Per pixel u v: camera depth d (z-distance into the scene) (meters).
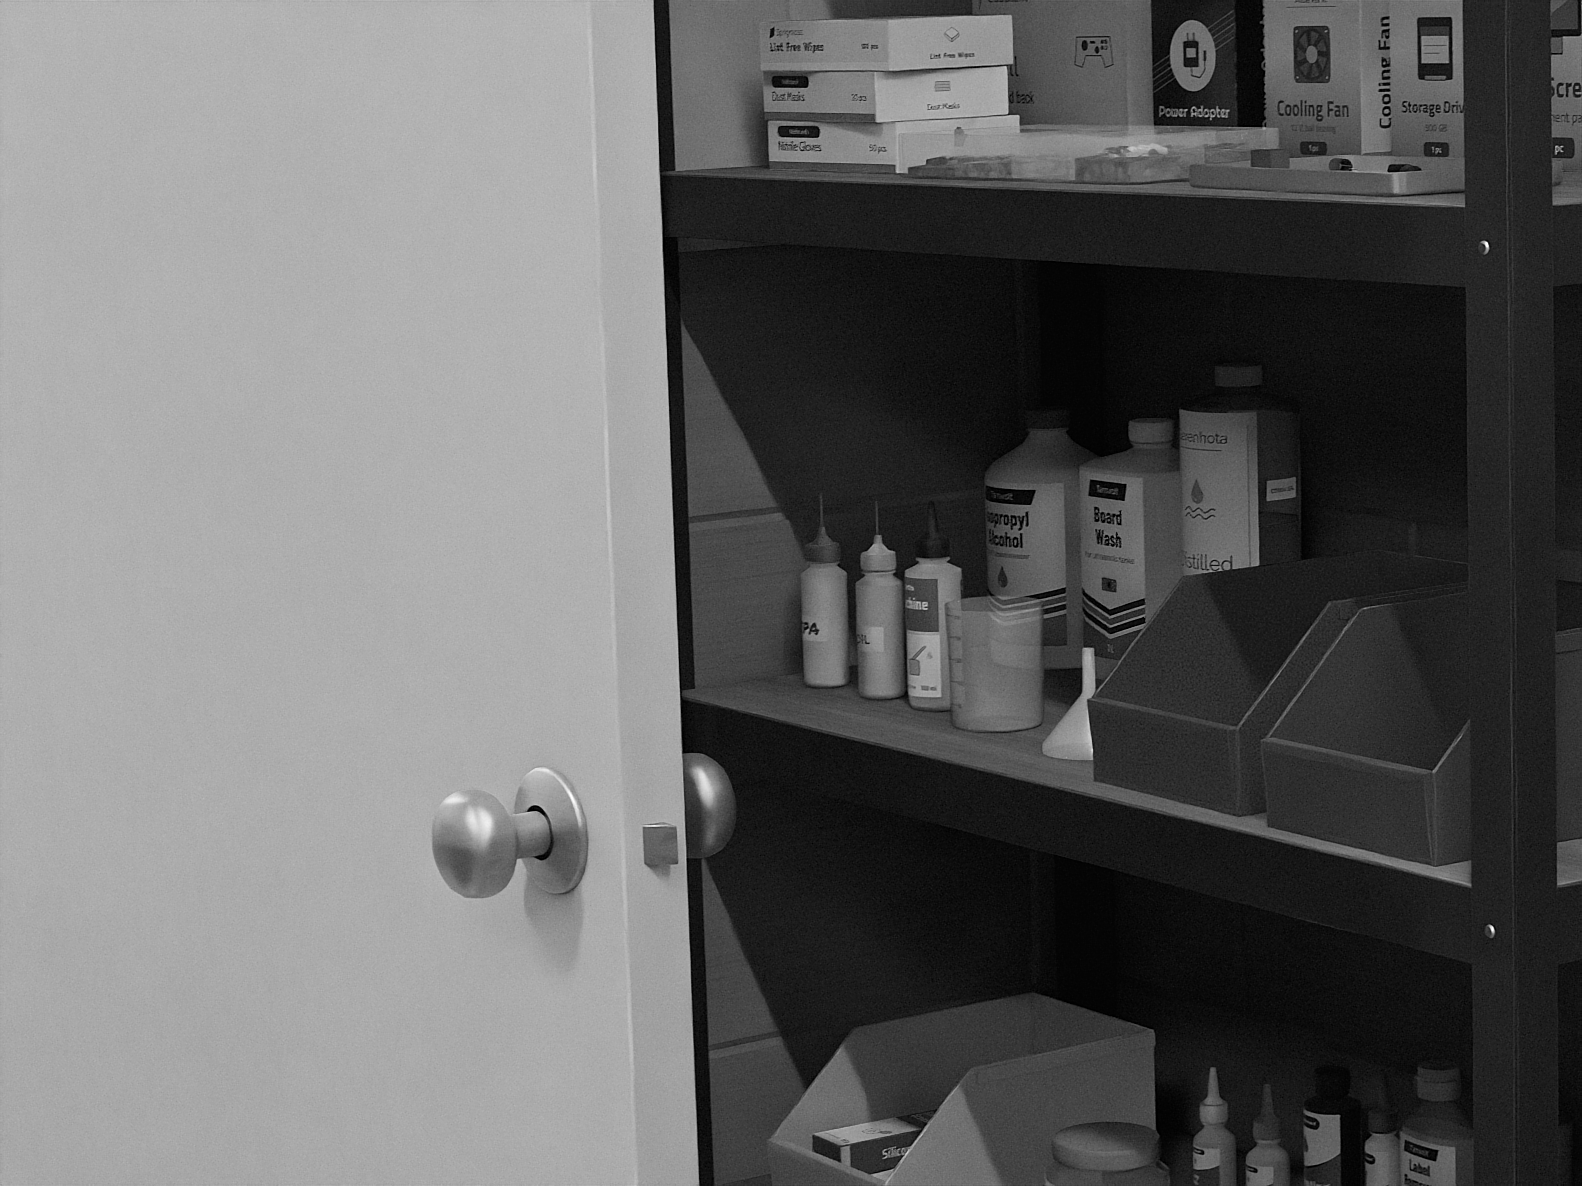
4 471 2.499
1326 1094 2.844
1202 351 3.046
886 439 3.076
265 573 2.234
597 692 1.968
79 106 2.357
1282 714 2.437
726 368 2.989
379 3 2.064
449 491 2.062
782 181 2.768
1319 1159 2.844
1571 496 2.736
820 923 3.089
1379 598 2.511
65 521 2.435
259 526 2.234
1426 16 2.633
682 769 1.983
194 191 2.252
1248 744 2.468
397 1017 2.169
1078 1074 2.934
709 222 2.851
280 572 2.220
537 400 1.983
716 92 2.959
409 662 2.115
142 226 2.308
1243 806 2.471
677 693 1.976
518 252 1.982
